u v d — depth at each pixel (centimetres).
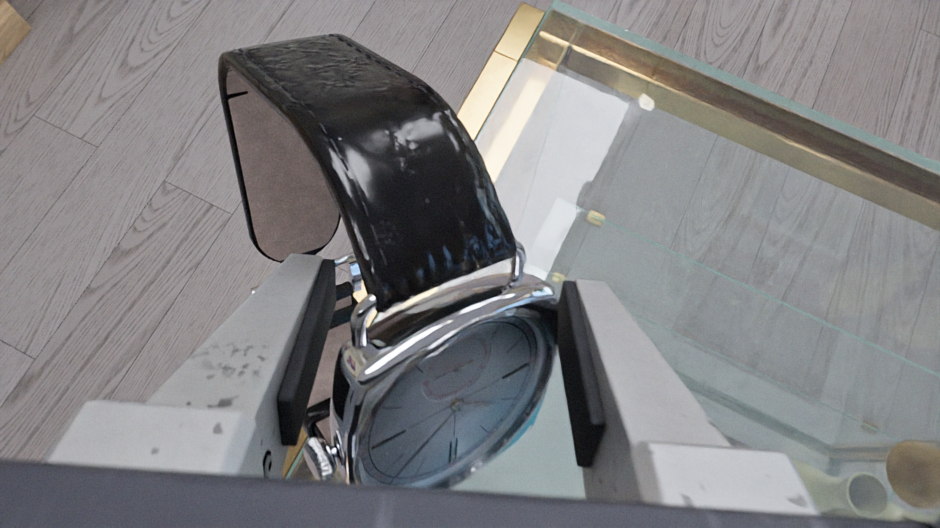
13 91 144.3
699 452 6.5
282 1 153.8
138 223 135.5
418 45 151.1
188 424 6.1
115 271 132.1
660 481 6.2
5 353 126.3
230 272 132.7
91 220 135.4
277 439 7.9
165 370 126.2
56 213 135.6
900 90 151.1
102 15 151.2
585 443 8.1
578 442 8.4
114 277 131.7
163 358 126.9
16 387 124.4
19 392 124.1
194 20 151.5
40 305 129.5
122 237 134.4
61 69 146.4
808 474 61.0
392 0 154.8
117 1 152.5
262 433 7.1
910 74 152.5
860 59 153.5
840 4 158.3
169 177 138.9
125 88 145.3
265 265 133.4
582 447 8.2
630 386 7.9
